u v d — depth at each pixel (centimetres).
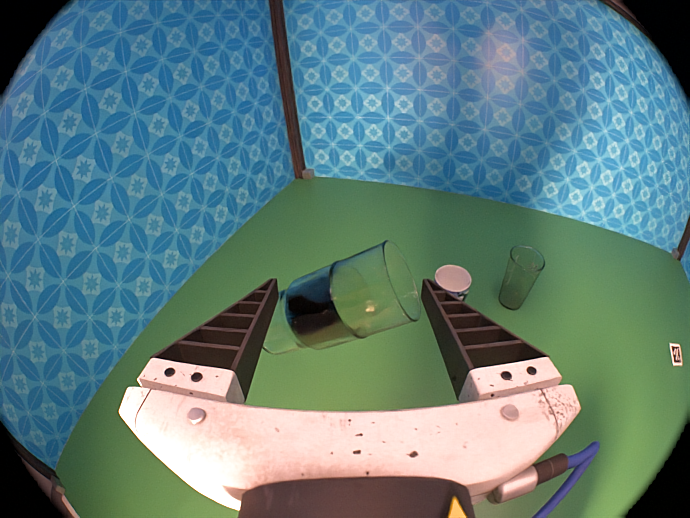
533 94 50.0
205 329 11.2
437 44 52.3
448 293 14.3
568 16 30.3
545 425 5.7
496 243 58.6
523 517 18.6
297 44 63.7
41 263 24.7
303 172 89.2
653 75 21.8
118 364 40.4
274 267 58.6
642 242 53.1
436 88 60.2
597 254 52.1
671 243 45.4
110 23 21.3
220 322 12.4
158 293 50.3
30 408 18.1
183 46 39.0
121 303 41.7
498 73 50.9
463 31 47.4
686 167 28.4
